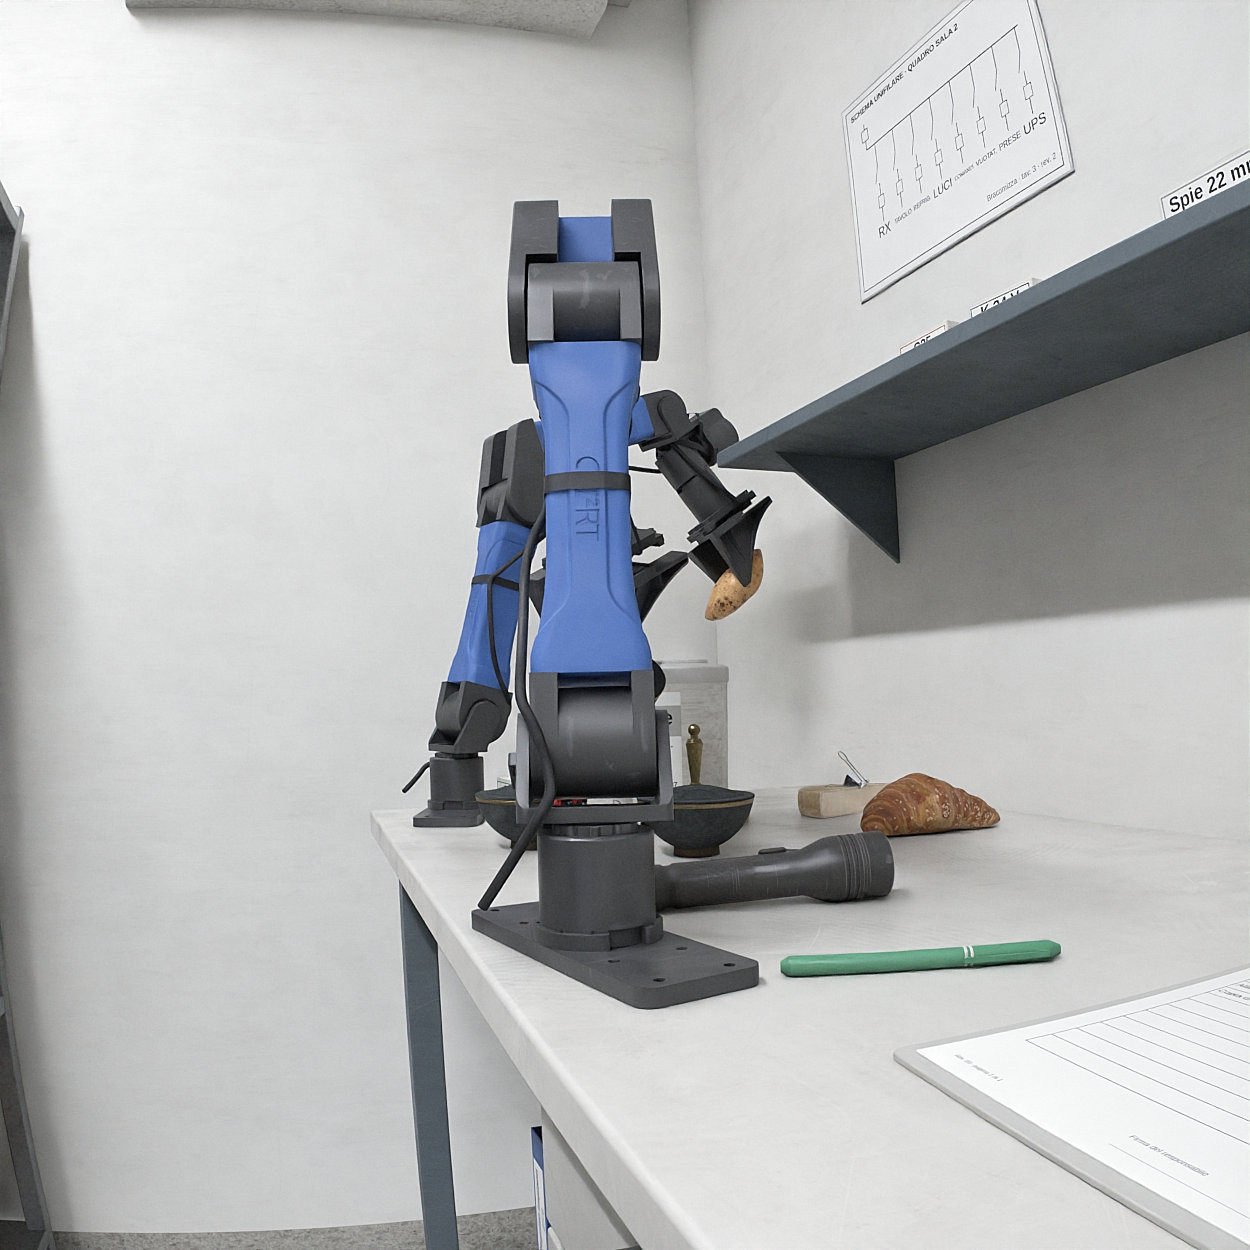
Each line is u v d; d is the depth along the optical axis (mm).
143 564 1482
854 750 1341
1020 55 941
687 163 1815
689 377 1788
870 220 1260
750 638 1647
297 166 1584
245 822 1510
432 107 1664
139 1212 1398
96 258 1471
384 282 1624
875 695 1292
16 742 1401
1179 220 558
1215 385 756
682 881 627
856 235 1296
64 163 1453
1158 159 785
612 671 538
